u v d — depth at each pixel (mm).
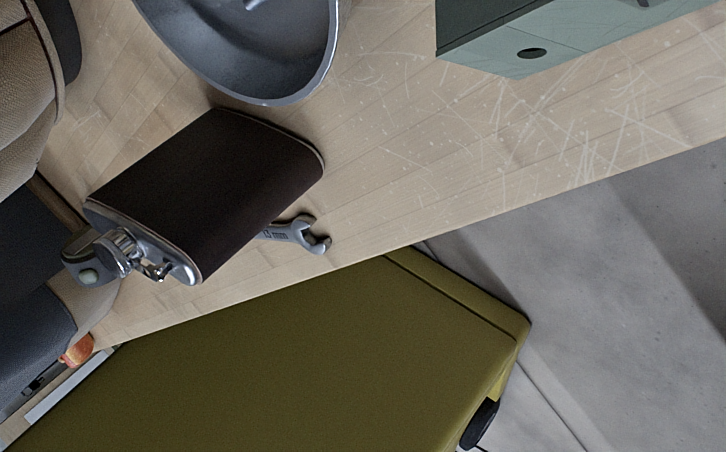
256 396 1831
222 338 1932
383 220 437
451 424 1803
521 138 330
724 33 245
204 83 469
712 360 1684
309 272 537
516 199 355
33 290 733
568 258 1776
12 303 719
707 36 250
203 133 447
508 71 298
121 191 415
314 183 437
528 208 1758
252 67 380
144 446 1741
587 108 298
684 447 1936
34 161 529
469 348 1937
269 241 547
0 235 734
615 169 308
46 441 1741
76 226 775
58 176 756
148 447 1740
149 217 394
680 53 259
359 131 400
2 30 469
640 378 1879
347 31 358
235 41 388
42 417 1781
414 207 410
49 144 715
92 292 769
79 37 538
